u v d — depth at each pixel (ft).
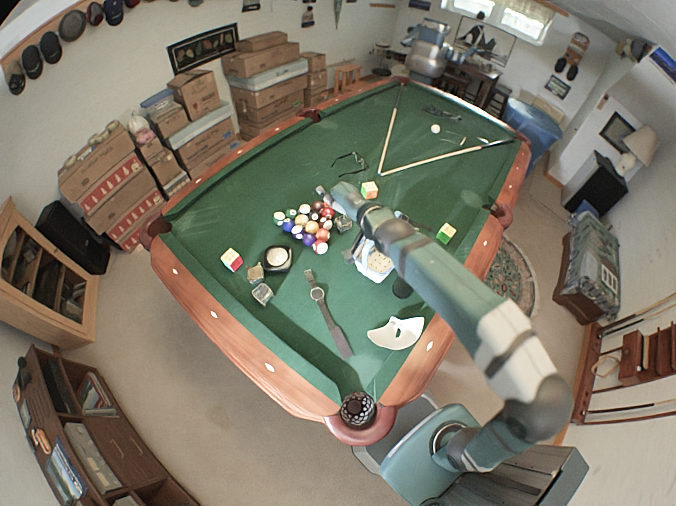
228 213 3.379
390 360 2.601
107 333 4.511
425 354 2.661
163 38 3.152
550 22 5.115
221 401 4.410
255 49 4.849
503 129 5.455
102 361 4.185
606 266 5.174
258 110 6.412
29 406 1.513
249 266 3.047
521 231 7.314
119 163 3.822
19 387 1.484
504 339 0.859
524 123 6.007
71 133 2.731
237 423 4.270
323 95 8.421
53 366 2.414
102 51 2.044
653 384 2.626
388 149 4.367
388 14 8.305
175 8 2.665
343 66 8.657
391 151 4.347
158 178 5.159
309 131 4.431
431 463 1.865
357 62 9.826
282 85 6.326
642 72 2.436
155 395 4.180
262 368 2.420
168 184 5.519
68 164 2.785
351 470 4.132
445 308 1.104
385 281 3.148
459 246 3.374
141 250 5.582
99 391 3.488
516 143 5.107
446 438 1.974
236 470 3.834
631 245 5.216
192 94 4.444
